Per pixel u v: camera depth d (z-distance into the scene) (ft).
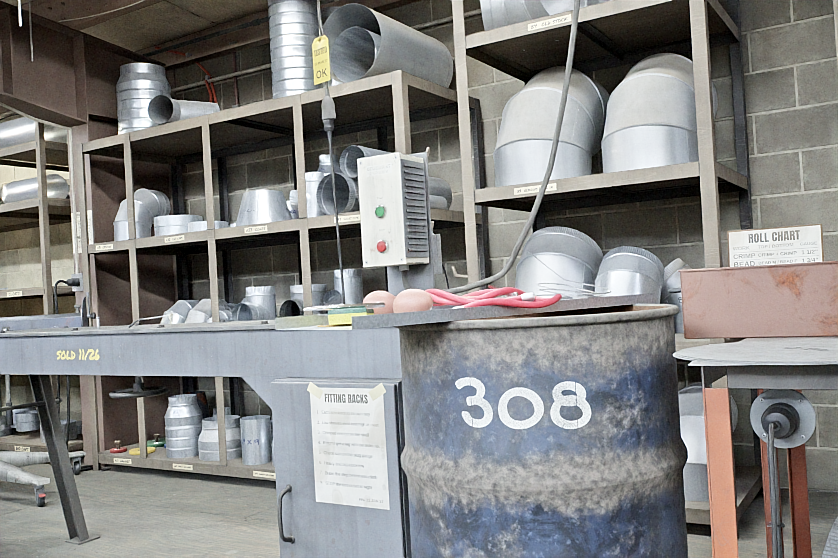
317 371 6.716
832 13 10.936
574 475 4.528
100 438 15.675
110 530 11.140
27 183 16.871
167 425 14.478
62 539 10.834
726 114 11.673
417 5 14.375
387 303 5.002
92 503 12.743
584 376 4.566
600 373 4.586
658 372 4.812
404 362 5.242
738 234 6.165
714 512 4.303
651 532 4.700
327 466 6.402
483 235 13.428
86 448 15.908
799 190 11.187
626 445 4.630
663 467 4.738
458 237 14.035
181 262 17.409
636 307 5.862
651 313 4.727
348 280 14.082
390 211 6.484
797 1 11.155
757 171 11.469
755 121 11.472
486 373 4.647
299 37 12.934
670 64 10.509
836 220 10.958
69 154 16.001
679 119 9.938
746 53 11.514
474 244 10.922
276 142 15.913
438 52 13.173
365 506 6.215
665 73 10.249
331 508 6.394
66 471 10.457
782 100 11.278
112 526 11.338
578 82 11.232
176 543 10.363
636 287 10.190
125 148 14.625
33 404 10.221
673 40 11.674
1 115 20.556
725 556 4.278
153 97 15.098
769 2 11.343
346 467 6.304
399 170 6.430
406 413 5.261
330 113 7.791
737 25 11.398
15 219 19.234
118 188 16.600
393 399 6.063
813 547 8.885
